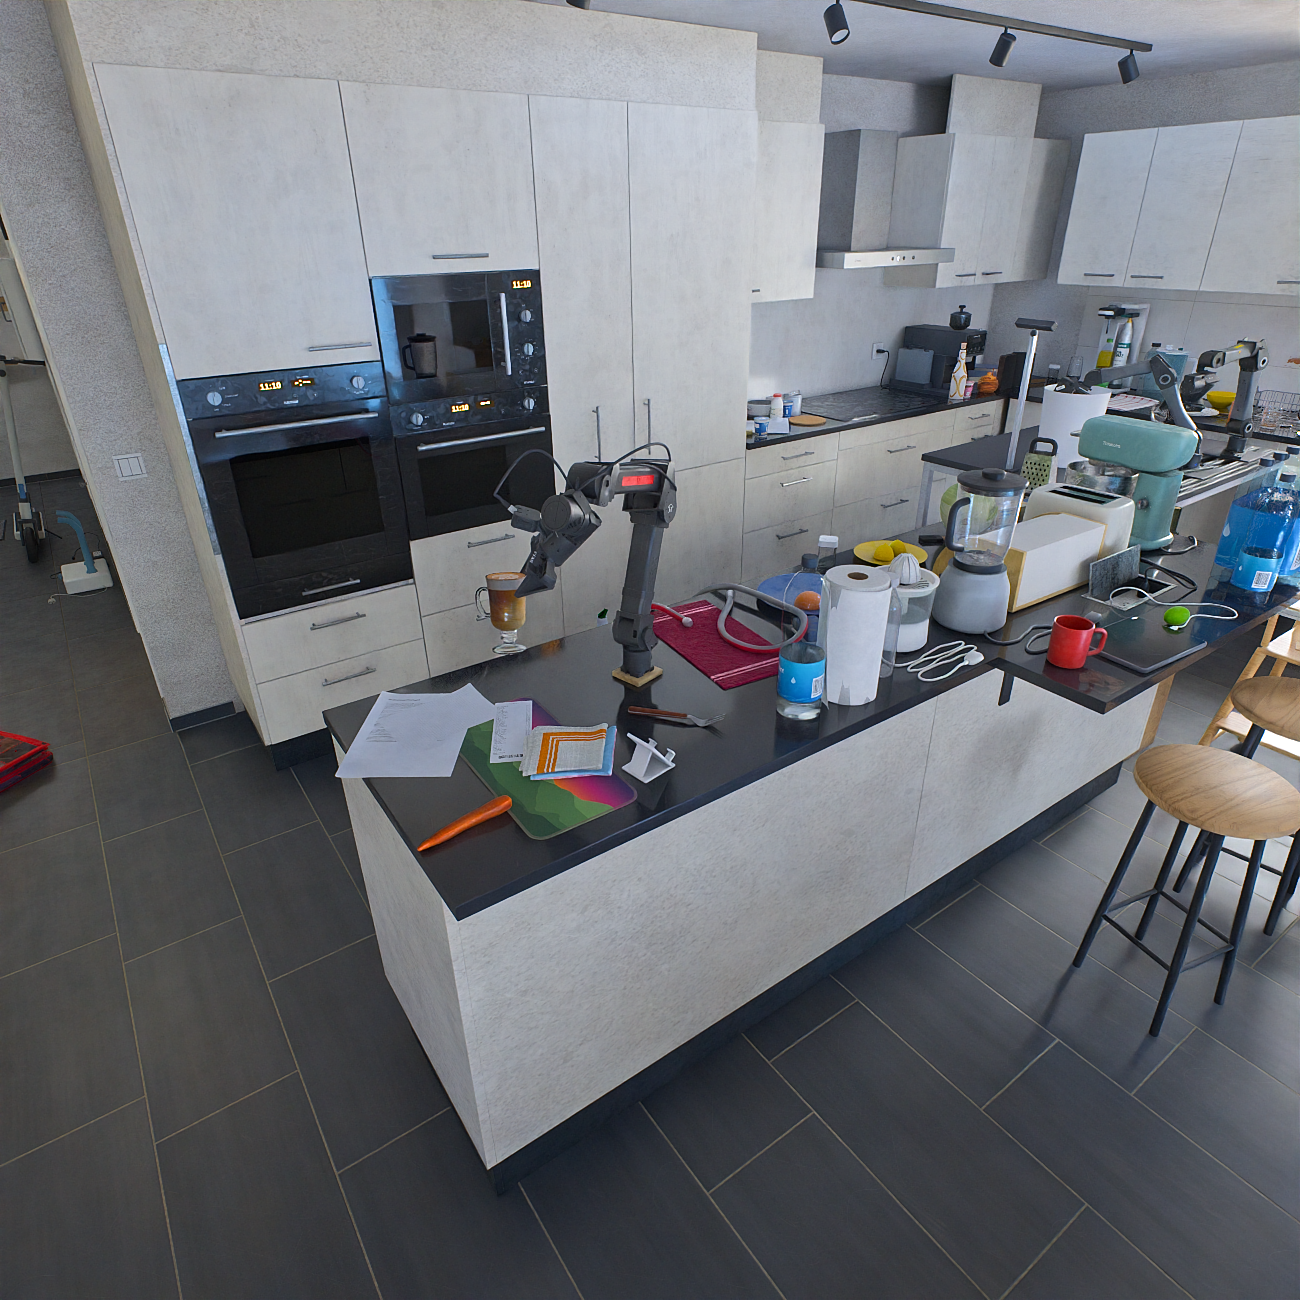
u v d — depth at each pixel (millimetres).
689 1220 1669
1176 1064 1960
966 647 1916
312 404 2629
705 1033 1953
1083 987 2159
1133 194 4140
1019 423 3342
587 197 2884
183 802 2907
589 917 1515
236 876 2572
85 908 2459
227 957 2287
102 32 2048
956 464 3579
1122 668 1823
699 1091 1916
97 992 2188
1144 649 1877
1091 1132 1818
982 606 1934
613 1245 1630
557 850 1320
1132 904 2416
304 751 3100
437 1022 1623
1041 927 2343
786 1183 1731
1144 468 2391
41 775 3063
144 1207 1706
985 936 2316
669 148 2992
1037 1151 1783
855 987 2169
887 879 2134
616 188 2932
